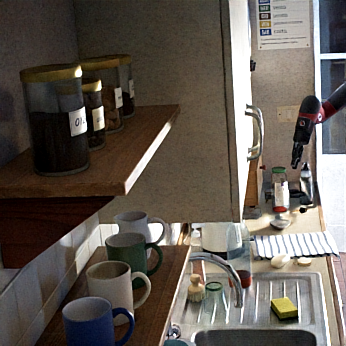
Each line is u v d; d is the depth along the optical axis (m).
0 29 1.034
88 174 0.938
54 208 0.971
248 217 2.916
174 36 1.391
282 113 3.254
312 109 3.034
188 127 1.444
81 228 1.404
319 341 1.901
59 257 1.261
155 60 1.412
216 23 1.371
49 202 0.970
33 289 1.124
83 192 0.903
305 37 3.138
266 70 3.214
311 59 3.167
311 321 2.025
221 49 1.384
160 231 2.298
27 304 1.095
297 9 3.106
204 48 1.389
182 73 1.411
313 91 3.209
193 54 1.396
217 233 2.485
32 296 1.118
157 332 1.130
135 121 1.262
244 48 1.890
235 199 1.477
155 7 1.380
